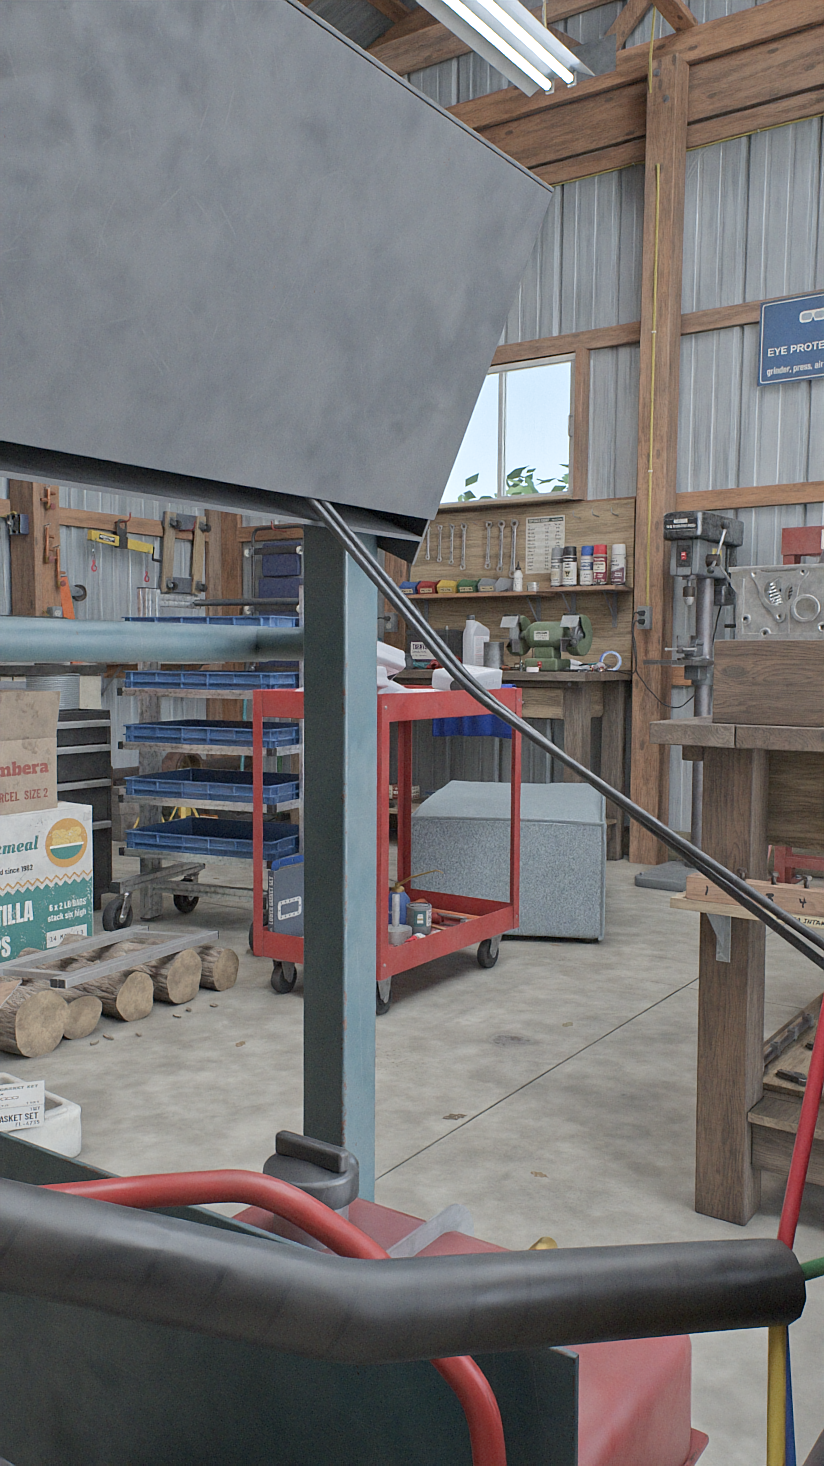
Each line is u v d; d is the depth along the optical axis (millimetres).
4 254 487
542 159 5658
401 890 3650
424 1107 2482
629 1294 214
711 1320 222
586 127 5520
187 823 4312
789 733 1841
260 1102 2506
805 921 1758
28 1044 2766
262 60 540
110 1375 589
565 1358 438
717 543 4945
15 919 3514
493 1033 2967
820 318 4957
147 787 3945
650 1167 2205
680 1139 2333
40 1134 2171
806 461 5076
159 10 492
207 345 590
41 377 525
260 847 3243
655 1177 2163
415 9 5976
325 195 605
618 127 5430
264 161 566
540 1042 2901
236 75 533
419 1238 720
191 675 3844
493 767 6040
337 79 578
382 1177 2153
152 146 517
